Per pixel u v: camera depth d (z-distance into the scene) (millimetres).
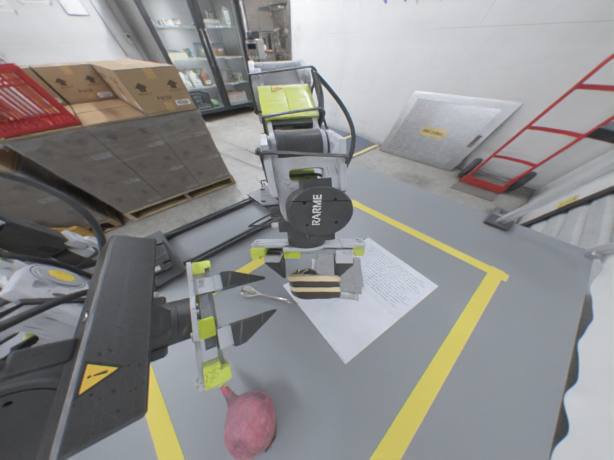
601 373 277
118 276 104
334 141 172
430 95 1744
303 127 237
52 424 67
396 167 2032
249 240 508
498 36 1287
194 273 227
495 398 278
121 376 78
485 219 541
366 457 241
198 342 179
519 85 1365
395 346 327
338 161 171
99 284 96
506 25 1238
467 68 1483
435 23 1440
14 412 86
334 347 328
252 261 459
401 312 367
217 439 255
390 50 1734
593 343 309
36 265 153
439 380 293
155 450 249
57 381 94
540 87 1309
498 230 513
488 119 1567
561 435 322
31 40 2148
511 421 261
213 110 3205
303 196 137
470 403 274
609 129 316
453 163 1887
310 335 342
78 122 949
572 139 1364
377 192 651
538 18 1147
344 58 2048
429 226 530
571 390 280
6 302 127
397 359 314
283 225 236
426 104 1797
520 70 1318
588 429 242
